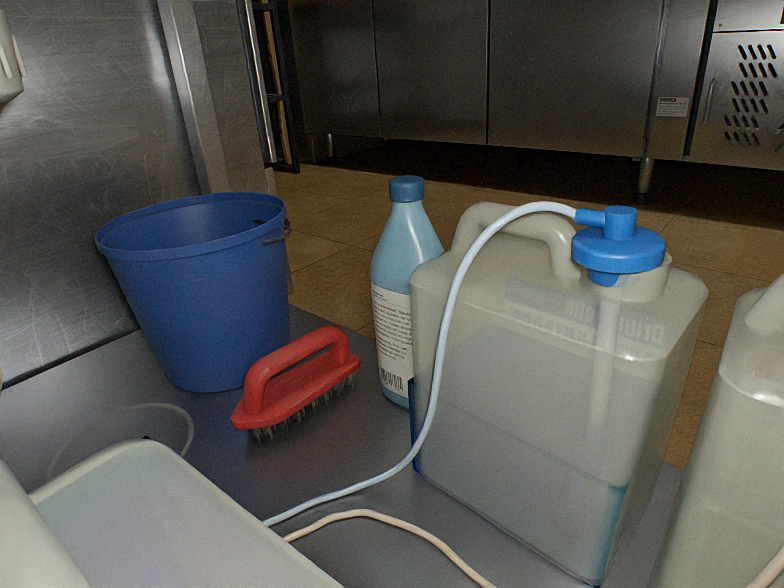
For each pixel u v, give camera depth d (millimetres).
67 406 573
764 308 270
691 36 1189
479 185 1836
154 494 179
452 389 367
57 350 661
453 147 2589
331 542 389
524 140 1598
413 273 358
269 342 590
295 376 541
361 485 429
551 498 331
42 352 647
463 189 1798
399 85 1844
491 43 1542
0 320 599
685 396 691
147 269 485
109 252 486
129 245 599
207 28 707
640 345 378
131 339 710
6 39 327
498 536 384
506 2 1460
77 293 663
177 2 624
